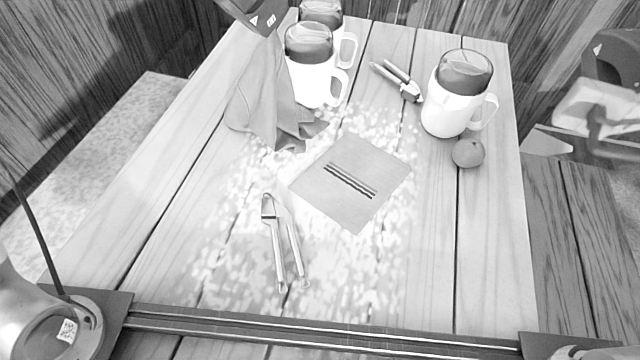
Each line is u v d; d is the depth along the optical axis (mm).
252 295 519
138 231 574
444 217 611
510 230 600
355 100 783
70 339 366
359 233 585
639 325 808
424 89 815
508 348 460
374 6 1514
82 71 1212
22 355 331
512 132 741
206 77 812
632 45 314
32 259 856
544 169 1076
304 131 716
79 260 541
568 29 1160
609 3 1028
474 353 454
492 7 1400
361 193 632
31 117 1072
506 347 460
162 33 1583
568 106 257
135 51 1443
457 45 927
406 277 544
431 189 645
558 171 1073
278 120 697
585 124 261
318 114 752
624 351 341
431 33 957
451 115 658
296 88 708
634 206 1556
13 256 851
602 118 236
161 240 566
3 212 1054
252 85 676
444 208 622
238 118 703
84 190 971
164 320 465
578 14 1117
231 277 533
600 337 789
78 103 1226
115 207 599
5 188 1041
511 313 517
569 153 1732
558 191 1028
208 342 479
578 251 920
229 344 478
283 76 670
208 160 667
